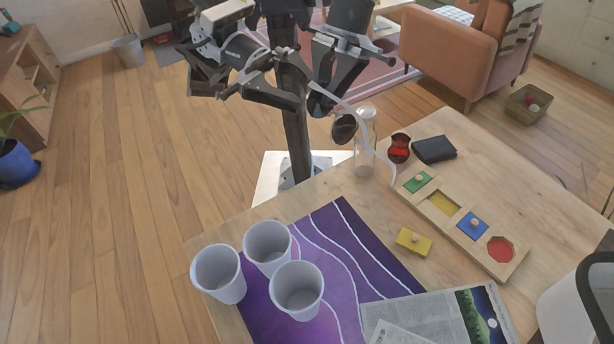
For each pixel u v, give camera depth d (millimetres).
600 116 2156
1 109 1693
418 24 2130
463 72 1975
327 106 442
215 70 515
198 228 1513
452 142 871
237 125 2114
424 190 732
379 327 516
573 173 1737
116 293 1243
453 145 835
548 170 1763
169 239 1460
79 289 1249
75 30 2841
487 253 604
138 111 2266
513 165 800
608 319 486
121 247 1414
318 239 654
